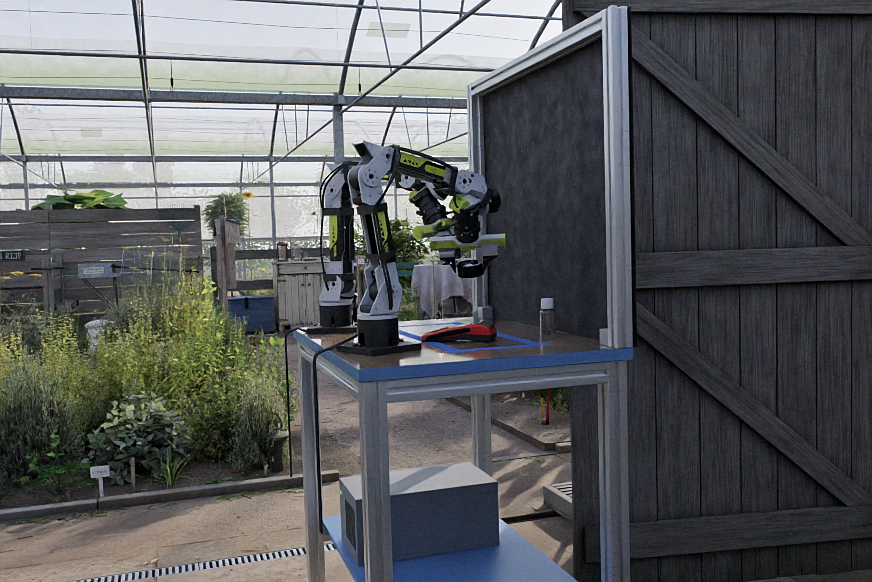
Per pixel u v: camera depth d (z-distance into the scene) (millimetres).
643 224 2305
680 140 2307
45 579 2672
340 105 8981
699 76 2304
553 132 2118
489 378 1695
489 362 1683
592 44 1903
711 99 2291
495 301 2540
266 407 3839
